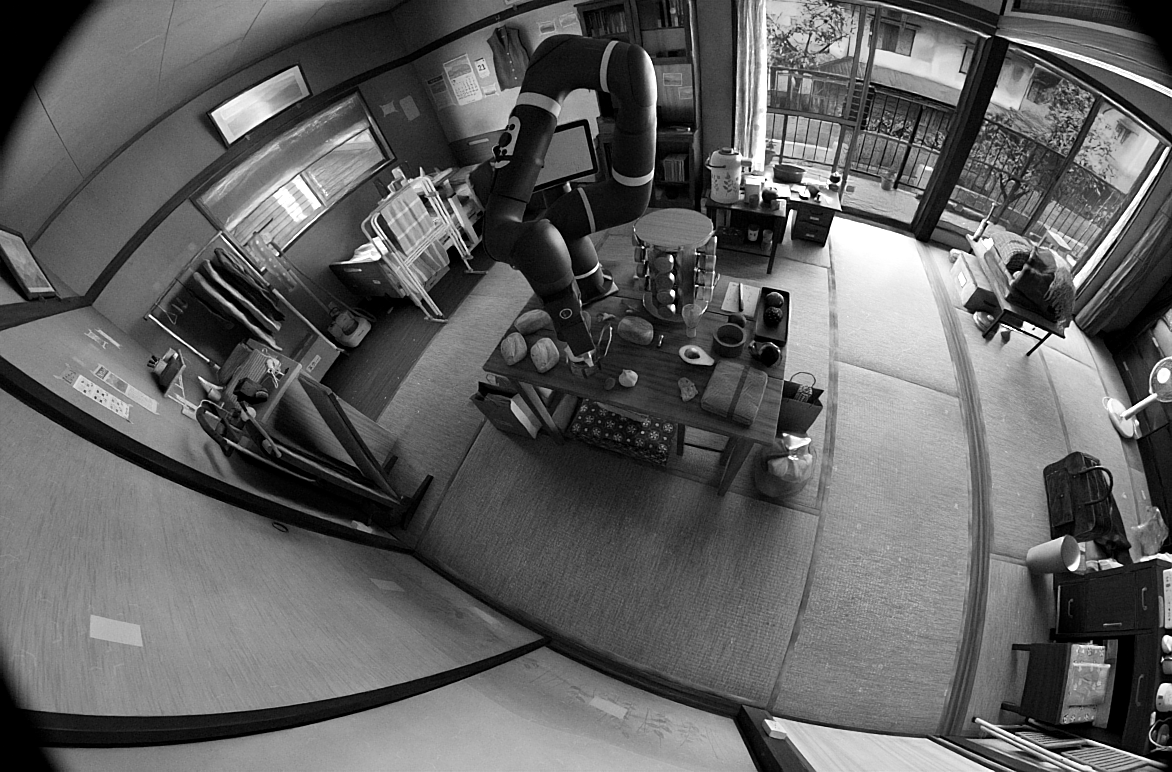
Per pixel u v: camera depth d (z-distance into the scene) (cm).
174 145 76.8
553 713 65.0
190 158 91.3
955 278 170.9
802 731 76.7
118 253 70.3
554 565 136.3
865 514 121.1
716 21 134.3
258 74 100.3
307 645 39.0
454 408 189.3
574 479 154.9
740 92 176.7
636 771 48.5
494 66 199.2
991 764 33.3
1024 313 115.9
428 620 82.1
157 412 64.2
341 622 53.6
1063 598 64.0
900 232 209.1
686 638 112.9
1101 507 59.9
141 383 67.6
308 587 57.7
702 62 164.8
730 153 149.5
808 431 145.4
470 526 151.1
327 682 33.8
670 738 67.7
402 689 44.0
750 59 150.7
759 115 187.2
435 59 200.0
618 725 68.8
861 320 171.2
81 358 34.5
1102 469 60.8
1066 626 55.9
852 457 134.6
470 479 163.9
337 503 147.9
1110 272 87.9
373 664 46.5
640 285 100.0
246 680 22.5
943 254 190.2
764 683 97.7
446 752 36.2
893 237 206.7
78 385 28.0
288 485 117.5
